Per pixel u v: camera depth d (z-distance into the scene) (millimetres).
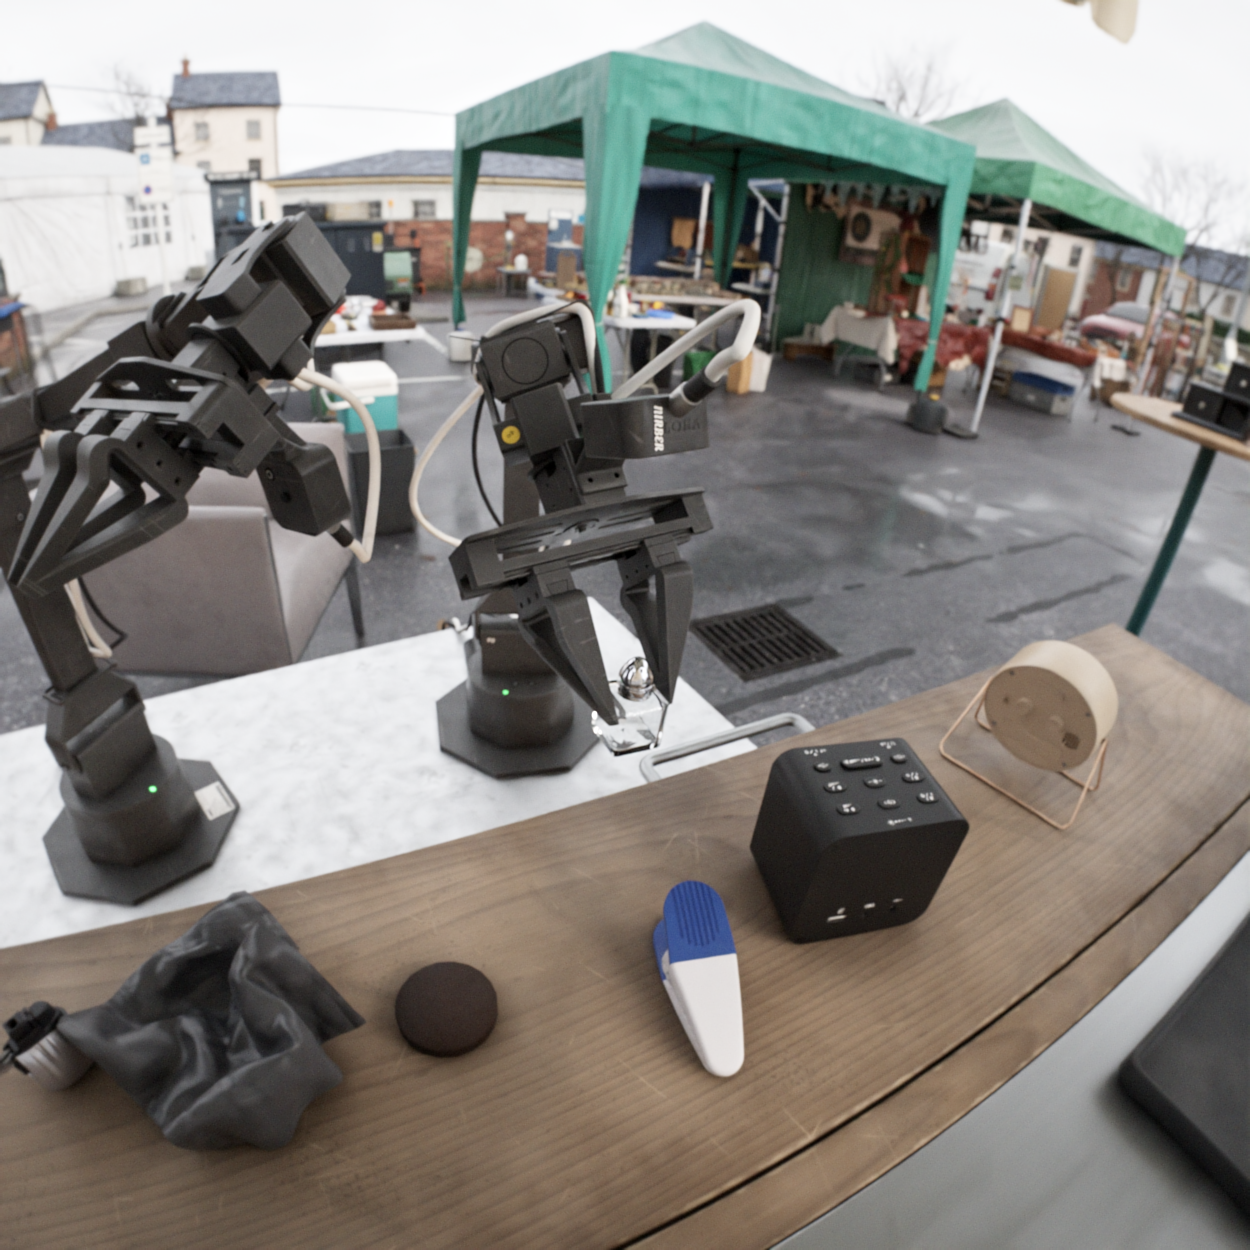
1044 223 6703
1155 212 5485
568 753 827
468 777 793
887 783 405
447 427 621
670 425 301
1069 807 532
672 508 421
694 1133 318
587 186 3698
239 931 370
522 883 453
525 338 385
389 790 766
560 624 355
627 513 405
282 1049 304
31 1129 272
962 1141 310
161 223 7783
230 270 305
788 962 409
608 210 3652
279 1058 289
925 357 5252
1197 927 421
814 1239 272
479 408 623
